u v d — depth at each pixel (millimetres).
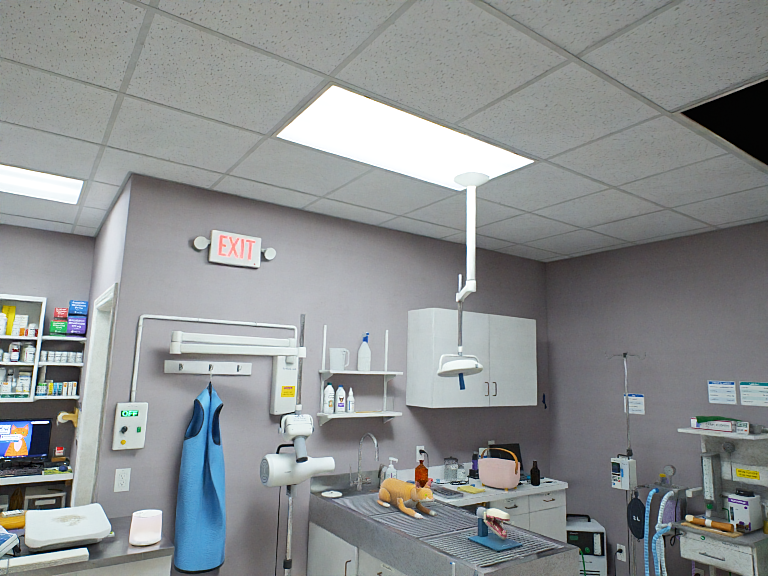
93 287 4083
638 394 4048
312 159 2661
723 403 3554
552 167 2677
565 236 3998
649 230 3772
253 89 2001
